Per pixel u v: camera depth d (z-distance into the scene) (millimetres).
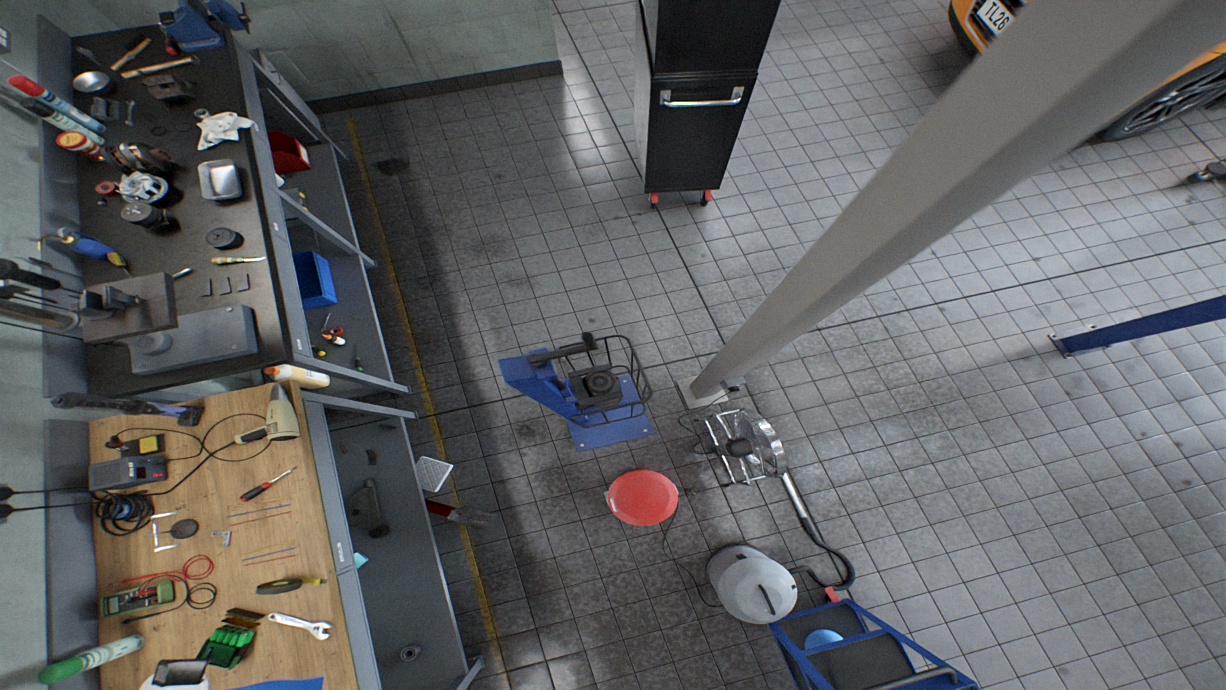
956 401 2352
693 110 1910
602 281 2548
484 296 2513
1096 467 2255
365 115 2895
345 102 2851
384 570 1941
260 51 2392
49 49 1757
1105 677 1979
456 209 2685
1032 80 374
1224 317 1848
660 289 2535
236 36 2344
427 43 2610
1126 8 306
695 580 2083
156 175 1671
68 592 1190
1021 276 2579
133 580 1248
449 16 2492
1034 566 2113
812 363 2409
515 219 2667
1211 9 296
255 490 1308
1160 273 2592
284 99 2306
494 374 2378
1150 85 370
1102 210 2720
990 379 2390
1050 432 2307
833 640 1788
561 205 2699
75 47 1860
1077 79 346
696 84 1776
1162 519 2182
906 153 520
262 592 1157
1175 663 1997
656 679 1963
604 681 1960
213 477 1344
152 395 1577
